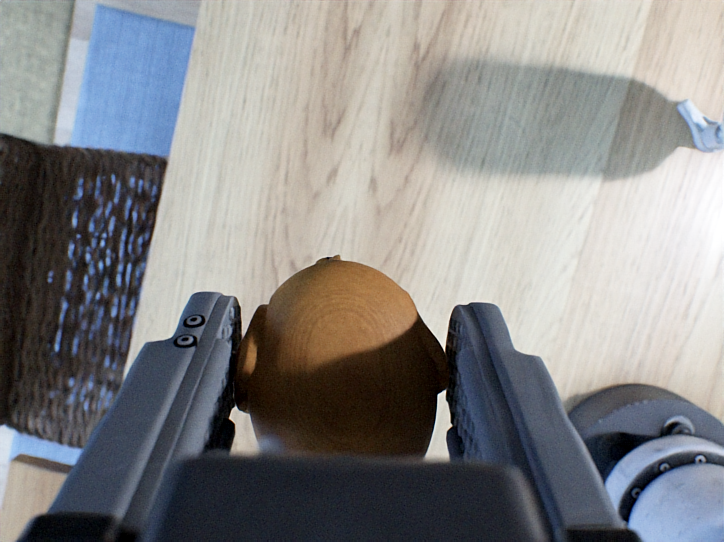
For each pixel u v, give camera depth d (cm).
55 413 80.7
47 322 79.5
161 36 119.1
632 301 50.8
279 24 48.3
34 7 118.5
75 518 7.7
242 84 48.8
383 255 50.4
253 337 13.3
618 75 48.7
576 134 49.2
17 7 118.5
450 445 12.9
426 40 48.4
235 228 50.1
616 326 51.0
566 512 8.4
